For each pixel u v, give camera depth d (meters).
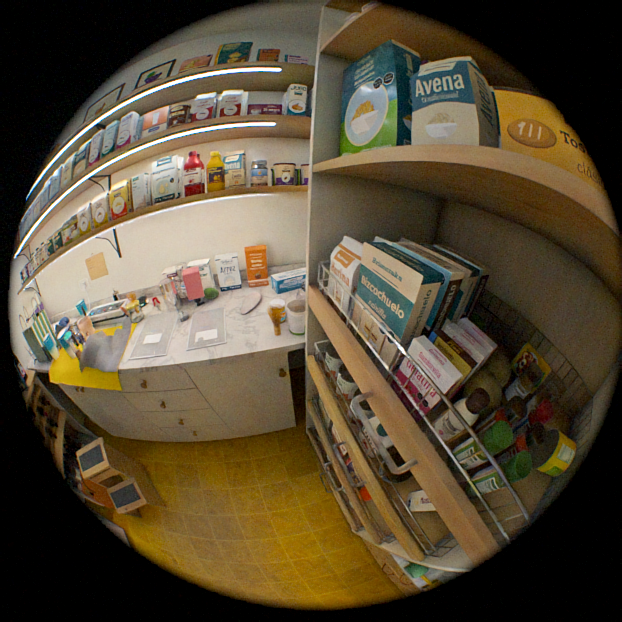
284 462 0.941
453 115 0.094
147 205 0.484
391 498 0.247
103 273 0.643
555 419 0.106
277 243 1.023
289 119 0.480
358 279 0.341
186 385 0.612
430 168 0.140
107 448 0.360
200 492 0.626
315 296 0.460
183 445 0.885
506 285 0.354
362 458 0.357
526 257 0.278
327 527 0.555
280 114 0.476
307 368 0.696
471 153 0.077
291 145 0.748
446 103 0.091
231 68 0.258
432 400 0.198
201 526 0.397
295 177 0.776
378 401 0.255
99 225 0.387
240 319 0.752
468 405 0.150
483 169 0.078
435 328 0.281
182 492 0.573
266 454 0.975
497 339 0.375
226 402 0.744
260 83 0.429
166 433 0.756
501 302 0.362
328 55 0.166
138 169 0.493
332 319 0.384
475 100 0.059
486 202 0.216
